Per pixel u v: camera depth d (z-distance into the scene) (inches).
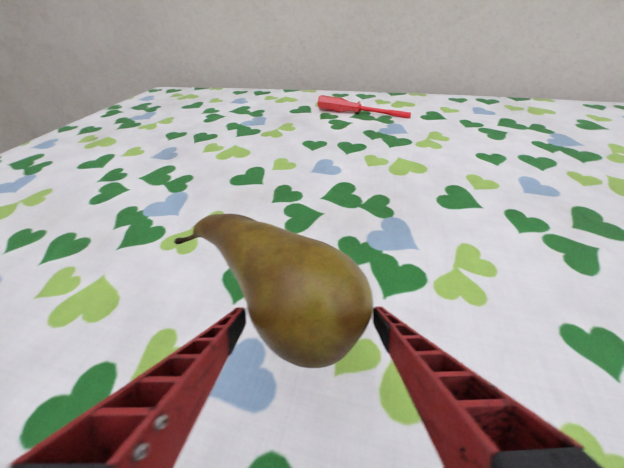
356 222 12.41
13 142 51.58
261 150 18.49
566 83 26.73
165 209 13.71
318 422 6.68
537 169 15.41
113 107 27.73
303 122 22.21
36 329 8.84
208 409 6.97
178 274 10.45
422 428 6.50
